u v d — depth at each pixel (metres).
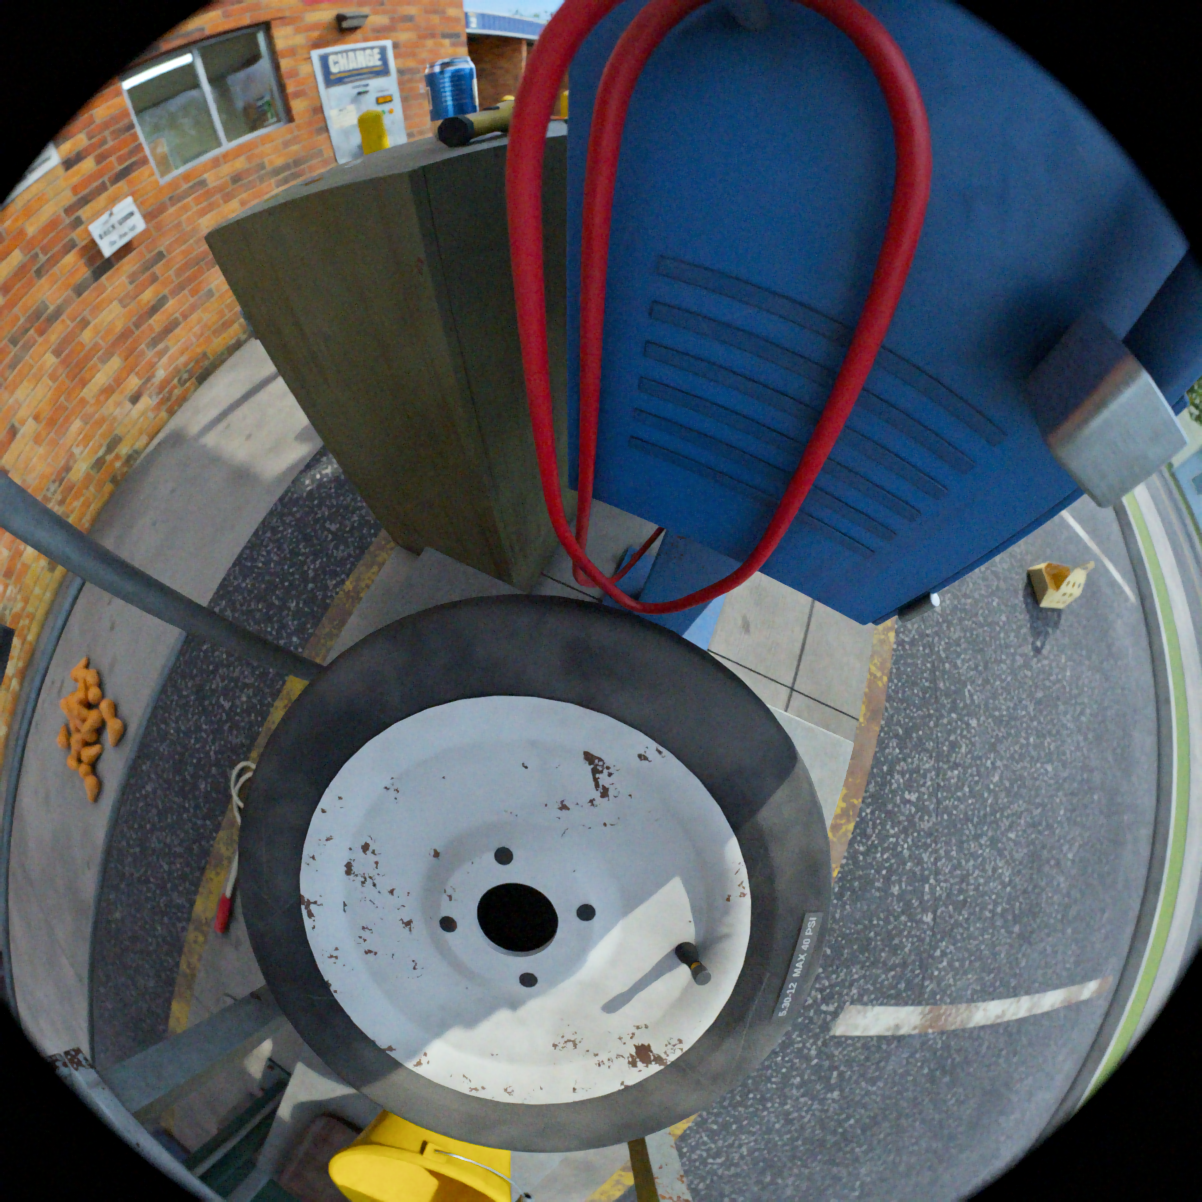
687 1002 0.188
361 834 0.235
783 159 0.076
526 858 0.237
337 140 1.077
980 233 0.056
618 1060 0.167
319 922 0.190
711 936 0.211
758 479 0.233
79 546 0.176
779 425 0.191
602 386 0.226
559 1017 0.194
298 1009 0.150
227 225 0.204
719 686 0.259
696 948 0.210
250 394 1.320
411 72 0.973
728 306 0.146
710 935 0.211
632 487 0.302
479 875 0.231
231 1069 0.352
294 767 0.225
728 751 0.243
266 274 0.273
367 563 0.991
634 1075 0.155
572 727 0.257
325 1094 0.263
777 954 0.187
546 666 0.262
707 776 0.242
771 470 0.219
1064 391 0.059
